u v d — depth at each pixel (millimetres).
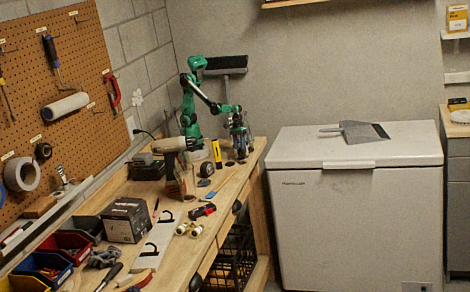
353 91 2808
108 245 1846
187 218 1944
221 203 2017
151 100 2703
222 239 2030
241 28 2842
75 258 1726
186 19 2911
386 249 2501
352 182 2405
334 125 2782
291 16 2736
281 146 2616
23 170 1724
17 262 1698
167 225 1878
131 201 1886
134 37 2550
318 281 2696
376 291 2618
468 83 2621
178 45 2991
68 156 1964
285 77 2886
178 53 3012
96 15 2184
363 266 2578
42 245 1791
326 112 2902
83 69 2079
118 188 2317
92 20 2154
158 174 2317
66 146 1954
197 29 2917
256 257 2803
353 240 2533
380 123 2701
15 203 1682
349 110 2859
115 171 2331
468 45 2547
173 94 2977
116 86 2282
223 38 2895
